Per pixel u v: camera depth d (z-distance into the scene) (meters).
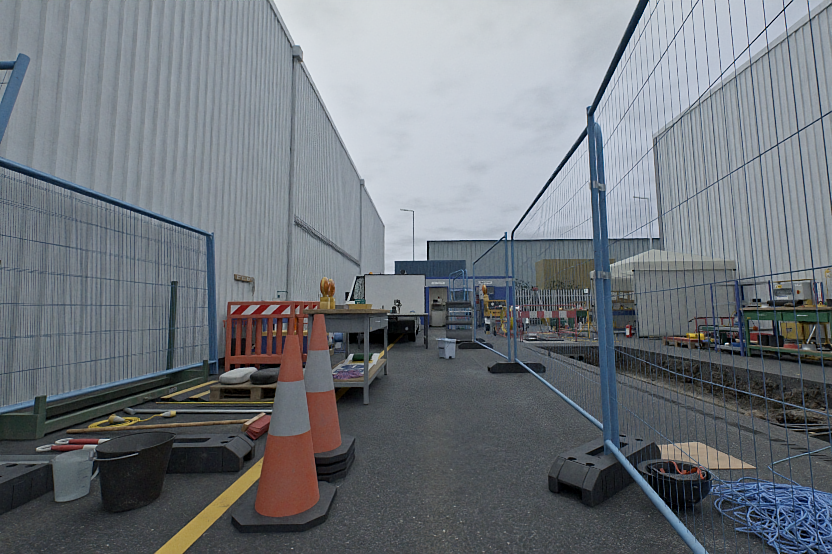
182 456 2.064
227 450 2.080
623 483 1.846
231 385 3.765
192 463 2.065
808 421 4.015
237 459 2.078
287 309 4.983
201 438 2.221
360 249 18.793
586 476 1.737
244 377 3.875
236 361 4.935
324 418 2.064
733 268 11.522
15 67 1.634
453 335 9.548
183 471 2.057
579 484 1.728
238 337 5.035
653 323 11.486
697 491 1.593
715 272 11.595
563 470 1.817
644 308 11.539
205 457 2.071
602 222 2.164
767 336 6.681
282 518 1.544
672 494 1.614
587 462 1.824
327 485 1.835
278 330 5.038
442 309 21.725
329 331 3.645
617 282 14.542
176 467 2.060
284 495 1.579
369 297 10.178
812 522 1.411
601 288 2.067
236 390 4.041
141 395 3.605
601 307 2.057
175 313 4.751
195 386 4.252
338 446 2.098
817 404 4.492
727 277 11.567
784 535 1.375
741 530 1.465
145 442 1.911
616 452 1.821
